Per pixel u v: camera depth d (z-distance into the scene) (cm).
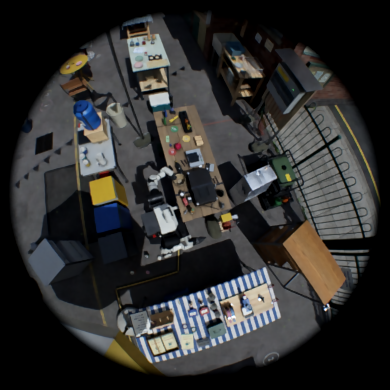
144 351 171.0
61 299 233.4
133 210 283.3
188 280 261.7
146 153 312.9
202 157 238.5
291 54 194.8
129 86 353.3
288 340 244.5
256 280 204.3
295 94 205.7
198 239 186.4
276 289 268.0
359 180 343.2
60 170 290.0
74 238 262.0
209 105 355.3
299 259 187.7
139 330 177.3
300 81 183.7
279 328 250.3
